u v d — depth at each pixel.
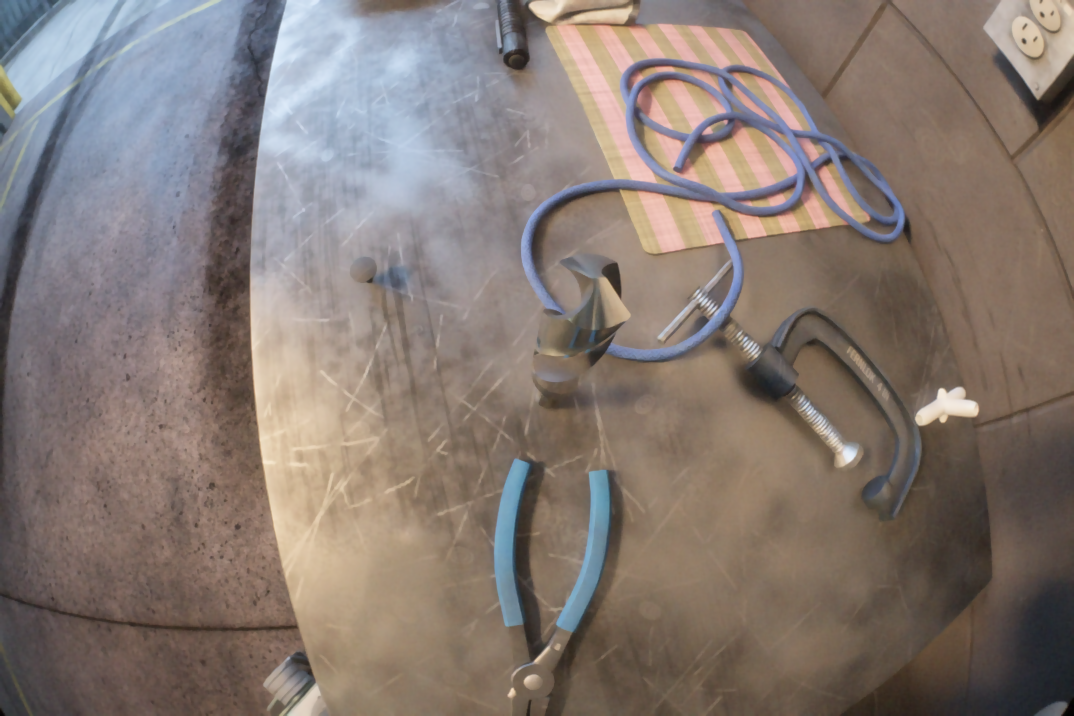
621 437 0.270
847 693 0.216
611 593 0.241
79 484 0.964
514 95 0.348
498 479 0.258
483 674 0.222
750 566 0.248
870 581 0.245
